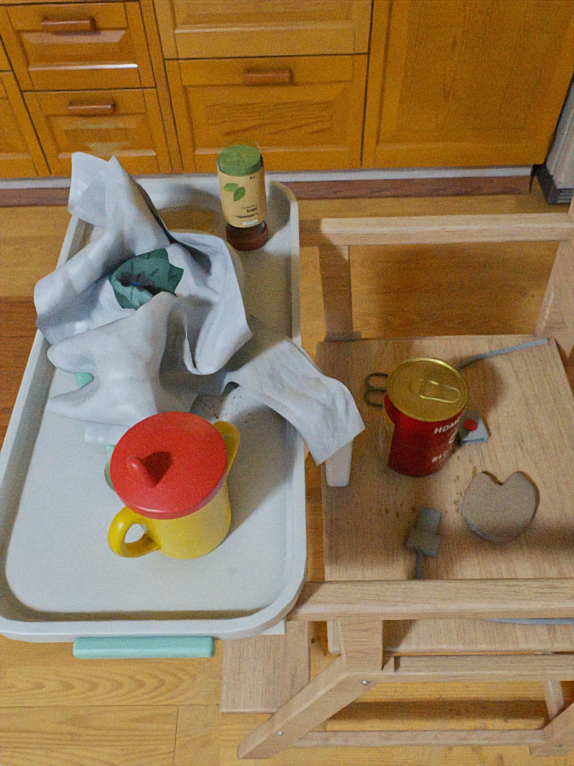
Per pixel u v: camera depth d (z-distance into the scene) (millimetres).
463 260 1730
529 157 1750
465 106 1633
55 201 1904
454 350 819
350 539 672
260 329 564
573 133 1622
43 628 412
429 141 1720
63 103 1620
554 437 739
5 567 455
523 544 664
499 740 936
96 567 454
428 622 619
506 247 1756
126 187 499
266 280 620
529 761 1036
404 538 671
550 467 716
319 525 1287
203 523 416
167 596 440
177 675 1127
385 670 599
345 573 650
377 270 1716
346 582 462
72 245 636
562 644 605
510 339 827
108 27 1476
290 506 476
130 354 452
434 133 1696
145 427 415
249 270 629
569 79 1578
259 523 470
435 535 659
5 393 1506
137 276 508
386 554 661
